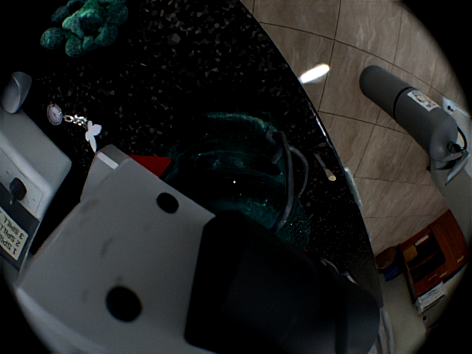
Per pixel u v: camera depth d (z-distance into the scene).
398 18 0.694
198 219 0.064
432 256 1.711
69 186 0.269
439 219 1.847
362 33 0.812
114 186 0.050
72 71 0.169
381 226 1.827
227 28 0.162
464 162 0.428
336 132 1.207
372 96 0.917
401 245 2.091
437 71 0.843
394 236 1.979
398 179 1.449
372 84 0.880
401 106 0.693
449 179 0.447
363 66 0.935
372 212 1.681
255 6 0.776
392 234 1.947
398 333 1.675
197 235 0.058
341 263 0.421
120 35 0.155
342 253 0.393
